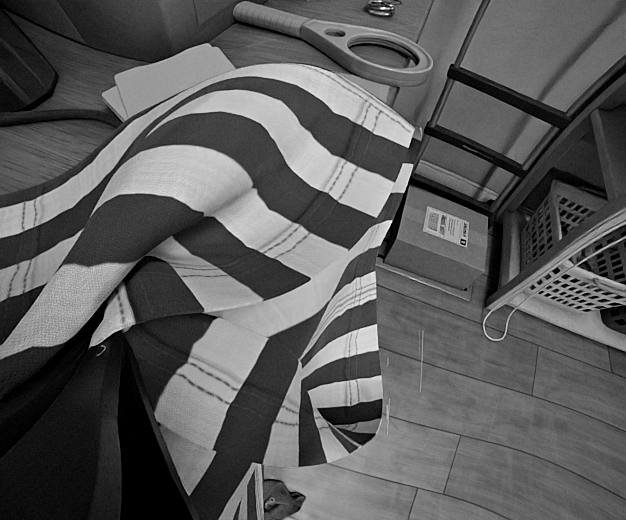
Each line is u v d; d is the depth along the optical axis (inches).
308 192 5.14
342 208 5.04
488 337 40.71
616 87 27.54
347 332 8.14
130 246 2.54
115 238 2.42
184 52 6.33
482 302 43.20
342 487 31.40
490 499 31.34
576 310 38.42
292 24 7.59
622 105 30.38
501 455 33.66
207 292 3.45
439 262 39.73
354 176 5.25
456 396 37.09
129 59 7.21
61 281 2.10
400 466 32.86
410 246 39.06
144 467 2.12
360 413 7.74
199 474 2.98
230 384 3.58
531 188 41.06
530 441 34.57
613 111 28.77
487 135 40.49
